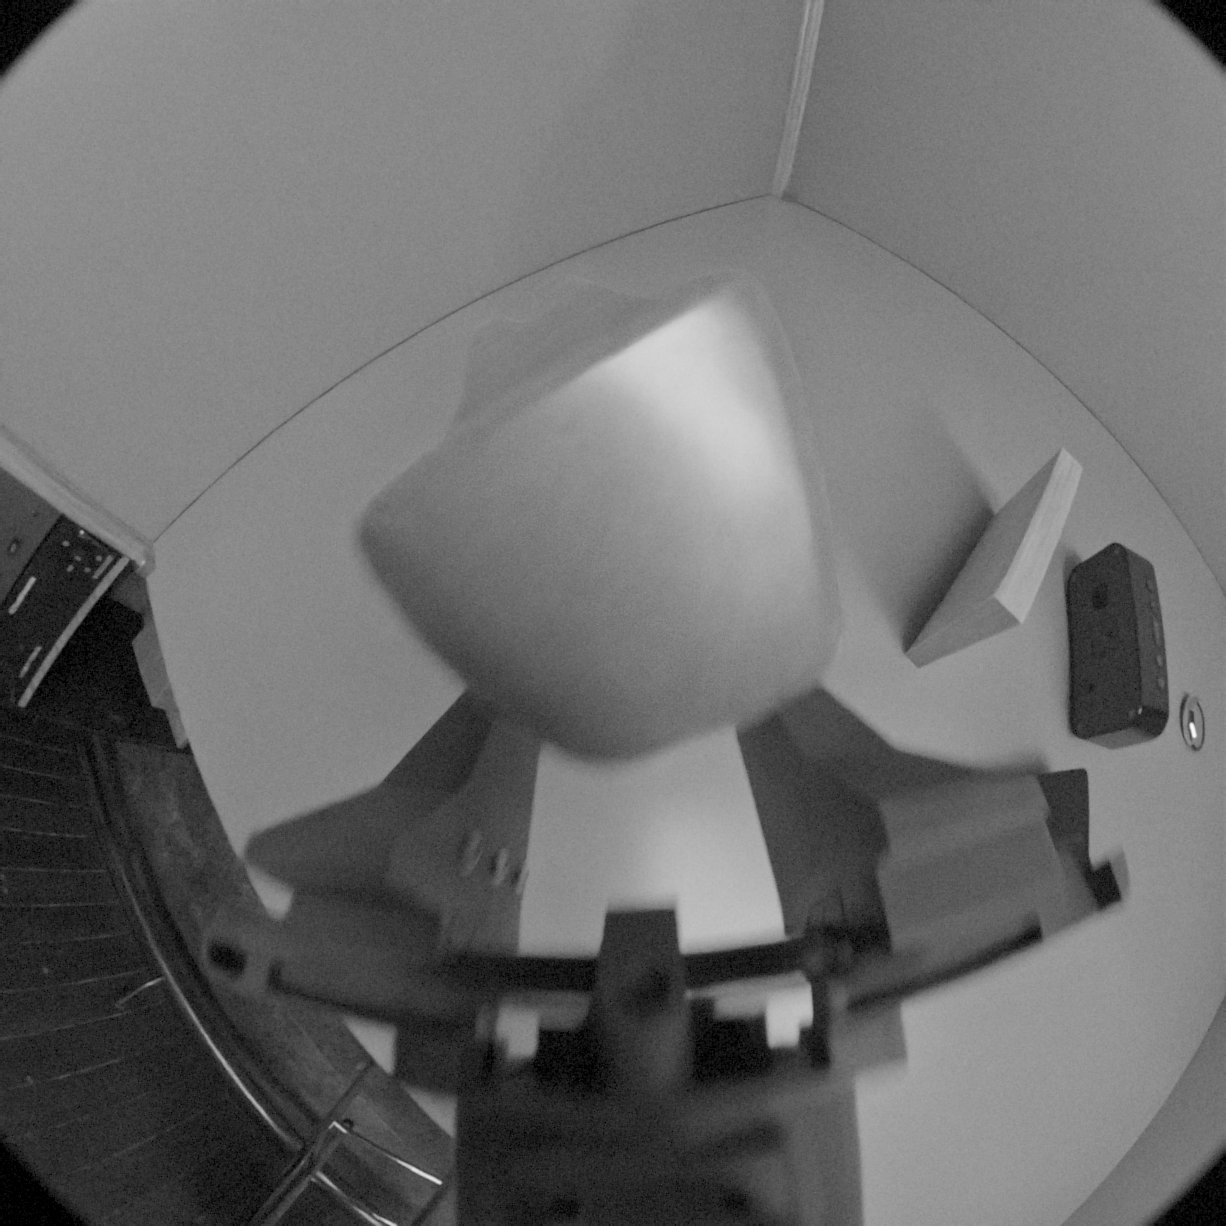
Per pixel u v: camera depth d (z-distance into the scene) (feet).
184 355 0.863
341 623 1.037
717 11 0.804
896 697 0.958
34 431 0.585
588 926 0.811
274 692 0.977
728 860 0.853
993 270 1.323
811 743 0.238
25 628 1.302
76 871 1.983
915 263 1.607
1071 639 0.972
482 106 0.858
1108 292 0.942
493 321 0.483
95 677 2.316
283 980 0.190
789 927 0.274
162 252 0.610
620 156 1.268
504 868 0.272
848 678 0.977
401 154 0.859
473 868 0.240
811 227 1.701
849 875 0.184
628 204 1.486
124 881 2.145
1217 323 0.573
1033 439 1.248
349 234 0.967
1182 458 1.017
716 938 0.797
